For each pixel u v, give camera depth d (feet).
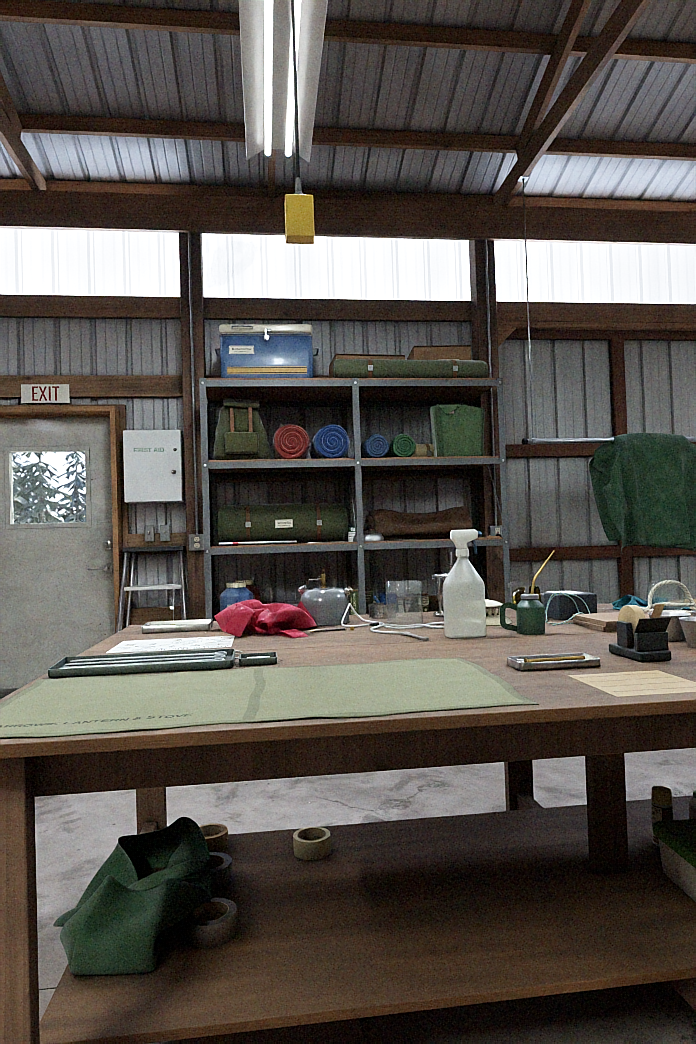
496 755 3.498
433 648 5.078
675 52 12.659
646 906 4.994
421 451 14.576
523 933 4.701
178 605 14.797
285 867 5.779
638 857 5.758
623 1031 4.941
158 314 14.776
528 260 15.995
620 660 4.346
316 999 4.085
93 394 14.563
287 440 13.248
